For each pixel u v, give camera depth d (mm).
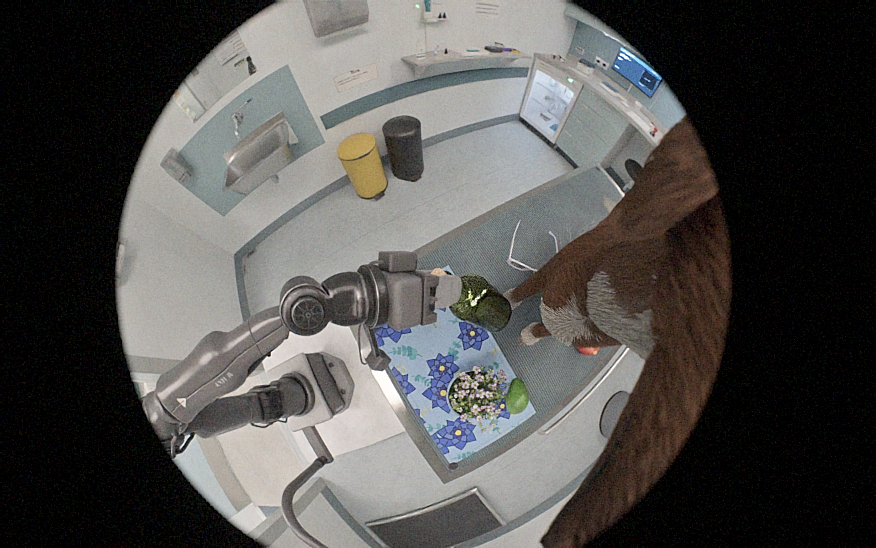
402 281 195
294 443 1110
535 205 589
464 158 1731
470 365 473
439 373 471
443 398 453
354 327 517
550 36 869
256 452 1057
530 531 641
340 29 527
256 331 144
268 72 575
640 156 1150
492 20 729
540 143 1792
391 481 1029
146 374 312
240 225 1313
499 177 1653
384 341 499
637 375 1084
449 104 1430
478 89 1368
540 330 421
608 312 118
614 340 155
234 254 1480
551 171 1669
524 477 973
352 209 1626
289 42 489
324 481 1015
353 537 719
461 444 415
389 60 886
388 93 1110
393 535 800
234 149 812
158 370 393
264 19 280
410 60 852
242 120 682
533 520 733
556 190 605
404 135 1229
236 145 802
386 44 769
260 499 876
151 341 413
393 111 1285
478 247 557
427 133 1643
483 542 717
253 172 786
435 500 965
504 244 556
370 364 257
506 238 561
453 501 909
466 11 644
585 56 924
